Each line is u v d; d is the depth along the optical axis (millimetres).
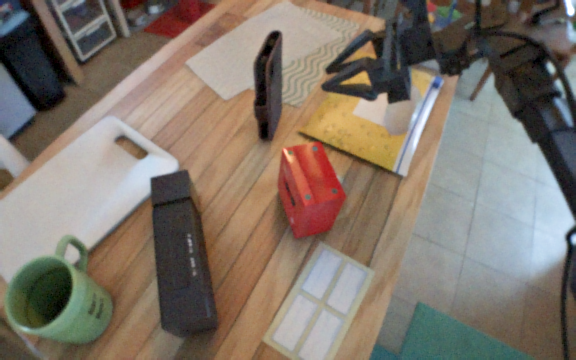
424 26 345
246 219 457
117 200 461
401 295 1265
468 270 1321
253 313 385
